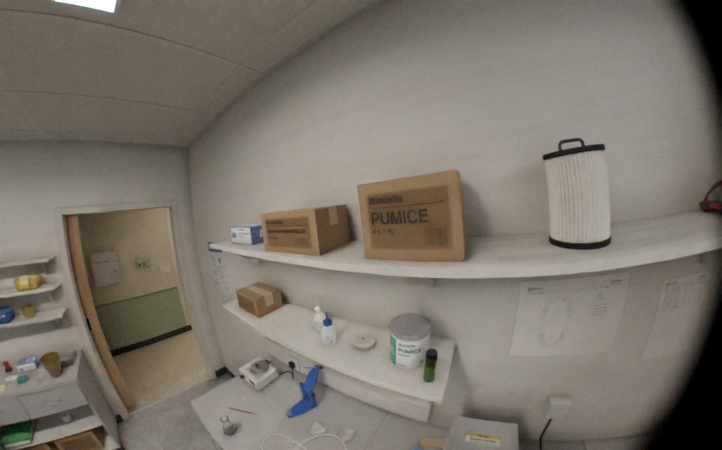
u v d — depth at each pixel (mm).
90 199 1190
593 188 199
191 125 1500
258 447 514
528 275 248
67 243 1028
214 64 870
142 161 1587
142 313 2257
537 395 308
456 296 537
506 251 340
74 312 915
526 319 389
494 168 466
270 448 513
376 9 633
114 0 312
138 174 1552
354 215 765
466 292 517
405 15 568
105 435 599
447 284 557
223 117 1400
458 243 361
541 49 324
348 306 797
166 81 884
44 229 848
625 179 212
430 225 400
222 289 1579
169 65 775
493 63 426
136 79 778
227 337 1670
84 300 1080
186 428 1025
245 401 783
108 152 1330
